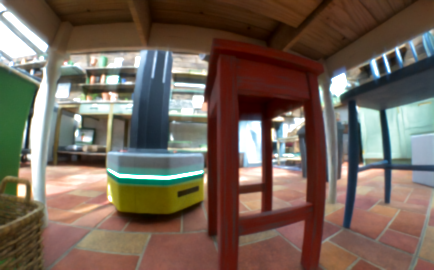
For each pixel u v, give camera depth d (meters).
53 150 1.338
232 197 0.213
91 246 0.266
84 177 0.991
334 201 0.546
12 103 0.231
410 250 0.147
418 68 0.151
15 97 0.240
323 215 0.242
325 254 0.260
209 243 0.374
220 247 0.201
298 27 0.360
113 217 0.455
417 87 0.202
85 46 0.363
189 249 0.341
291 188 0.915
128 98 2.280
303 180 1.105
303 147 1.224
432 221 0.173
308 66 0.259
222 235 0.203
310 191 0.262
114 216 0.466
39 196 0.260
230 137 0.223
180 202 0.541
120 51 2.309
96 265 0.213
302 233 0.377
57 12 0.272
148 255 0.294
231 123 0.226
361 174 0.981
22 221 0.106
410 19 0.207
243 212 0.597
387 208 0.356
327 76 0.603
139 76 0.773
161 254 0.306
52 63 0.304
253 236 0.403
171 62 0.941
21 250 0.093
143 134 0.741
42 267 0.132
